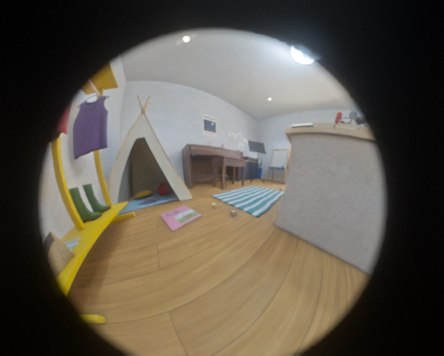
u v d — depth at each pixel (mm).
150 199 927
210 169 1981
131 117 715
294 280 148
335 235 145
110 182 470
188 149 1172
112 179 481
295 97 663
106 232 336
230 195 987
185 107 1146
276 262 231
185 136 1436
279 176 2486
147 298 124
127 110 602
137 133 571
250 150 1562
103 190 353
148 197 1049
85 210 180
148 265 230
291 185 314
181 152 1498
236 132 2075
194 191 1248
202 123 1494
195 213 603
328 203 176
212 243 357
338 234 132
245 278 203
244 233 404
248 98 1254
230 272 229
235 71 520
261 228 426
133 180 1068
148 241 344
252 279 195
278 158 2032
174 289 171
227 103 1536
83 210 170
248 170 2320
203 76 668
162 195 1065
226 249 322
